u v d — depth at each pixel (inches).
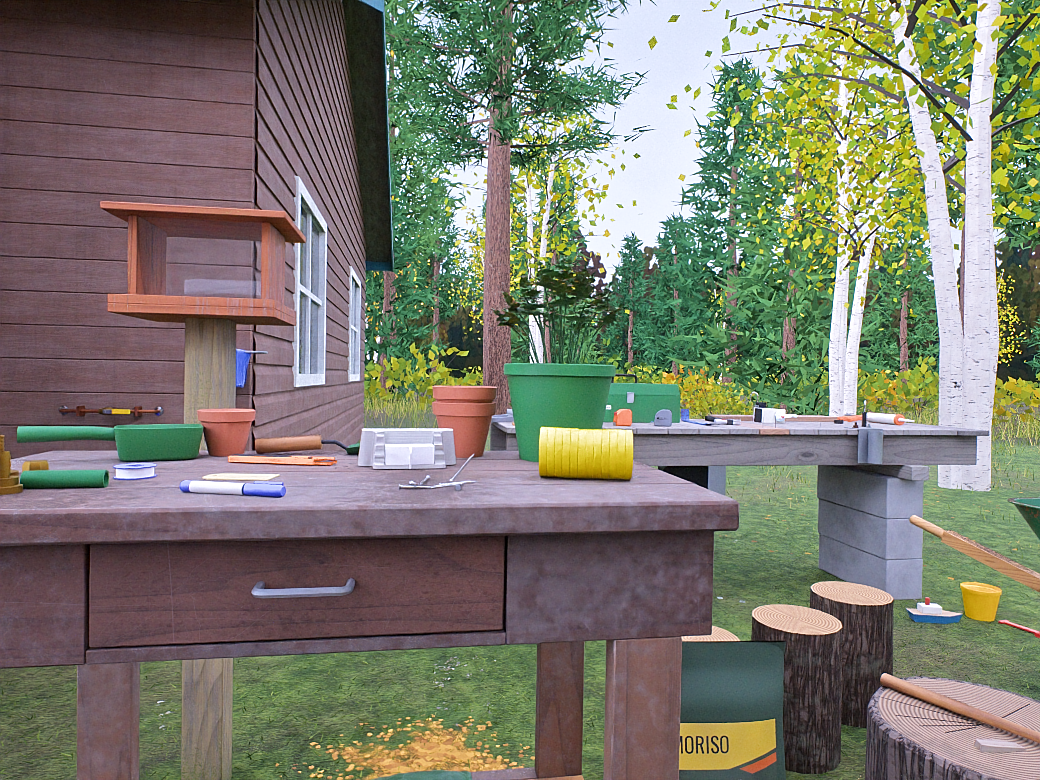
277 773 66.51
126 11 119.43
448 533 30.42
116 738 47.10
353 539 30.78
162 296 57.10
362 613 30.93
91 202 119.21
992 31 226.49
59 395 119.08
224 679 62.72
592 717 78.60
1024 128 237.04
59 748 70.18
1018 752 48.27
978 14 233.25
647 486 36.60
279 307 60.90
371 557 30.93
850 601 78.43
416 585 31.29
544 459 37.82
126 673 47.11
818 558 151.33
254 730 74.40
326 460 42.87
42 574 28.79
